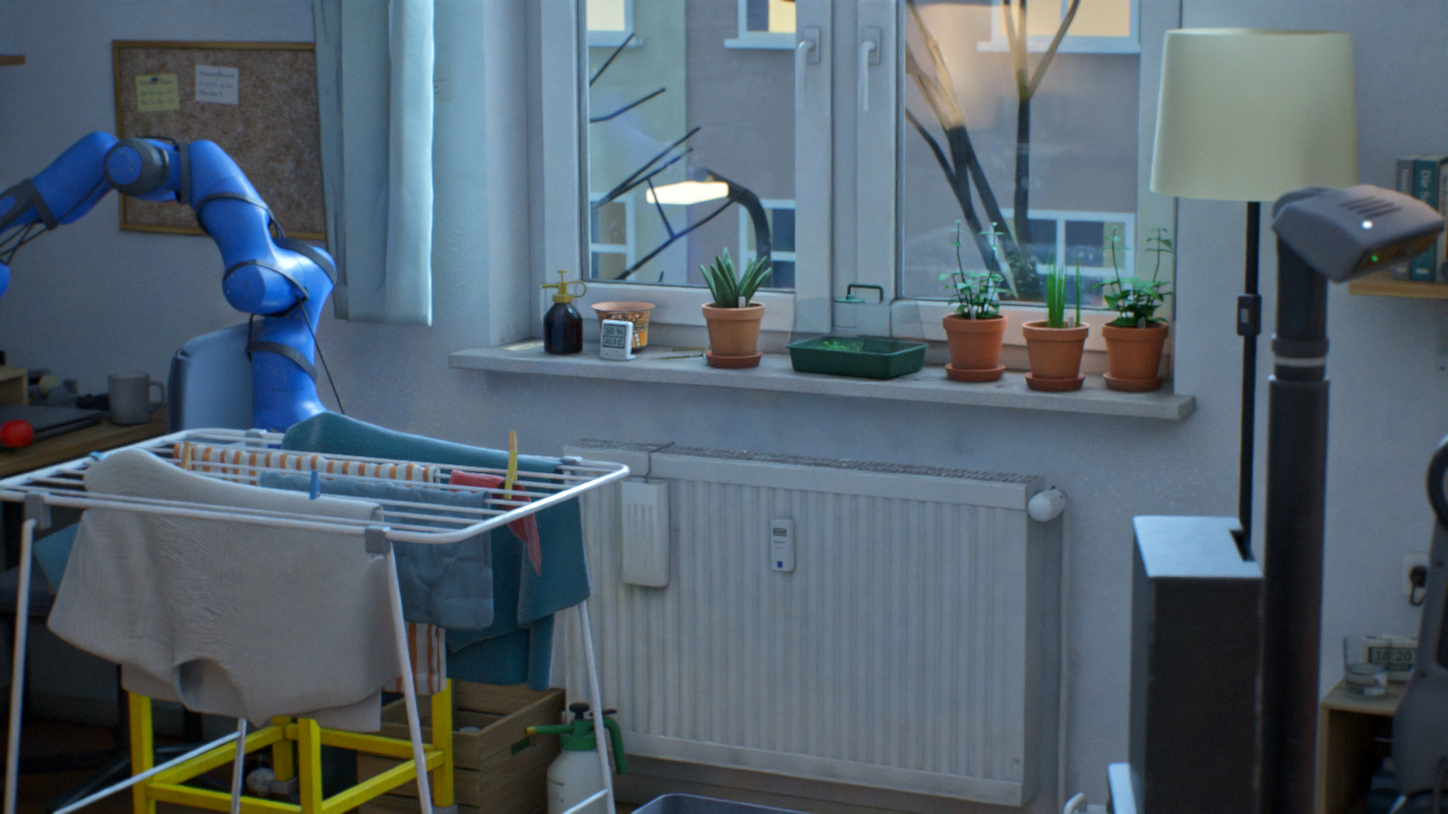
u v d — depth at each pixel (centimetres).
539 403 552.6
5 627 621.6
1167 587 220.2
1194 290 491.0
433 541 374.4
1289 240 232.1
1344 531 486.0
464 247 554.4
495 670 432.8
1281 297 242.3
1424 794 228.7
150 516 406.5
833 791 537.6
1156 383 498.2
